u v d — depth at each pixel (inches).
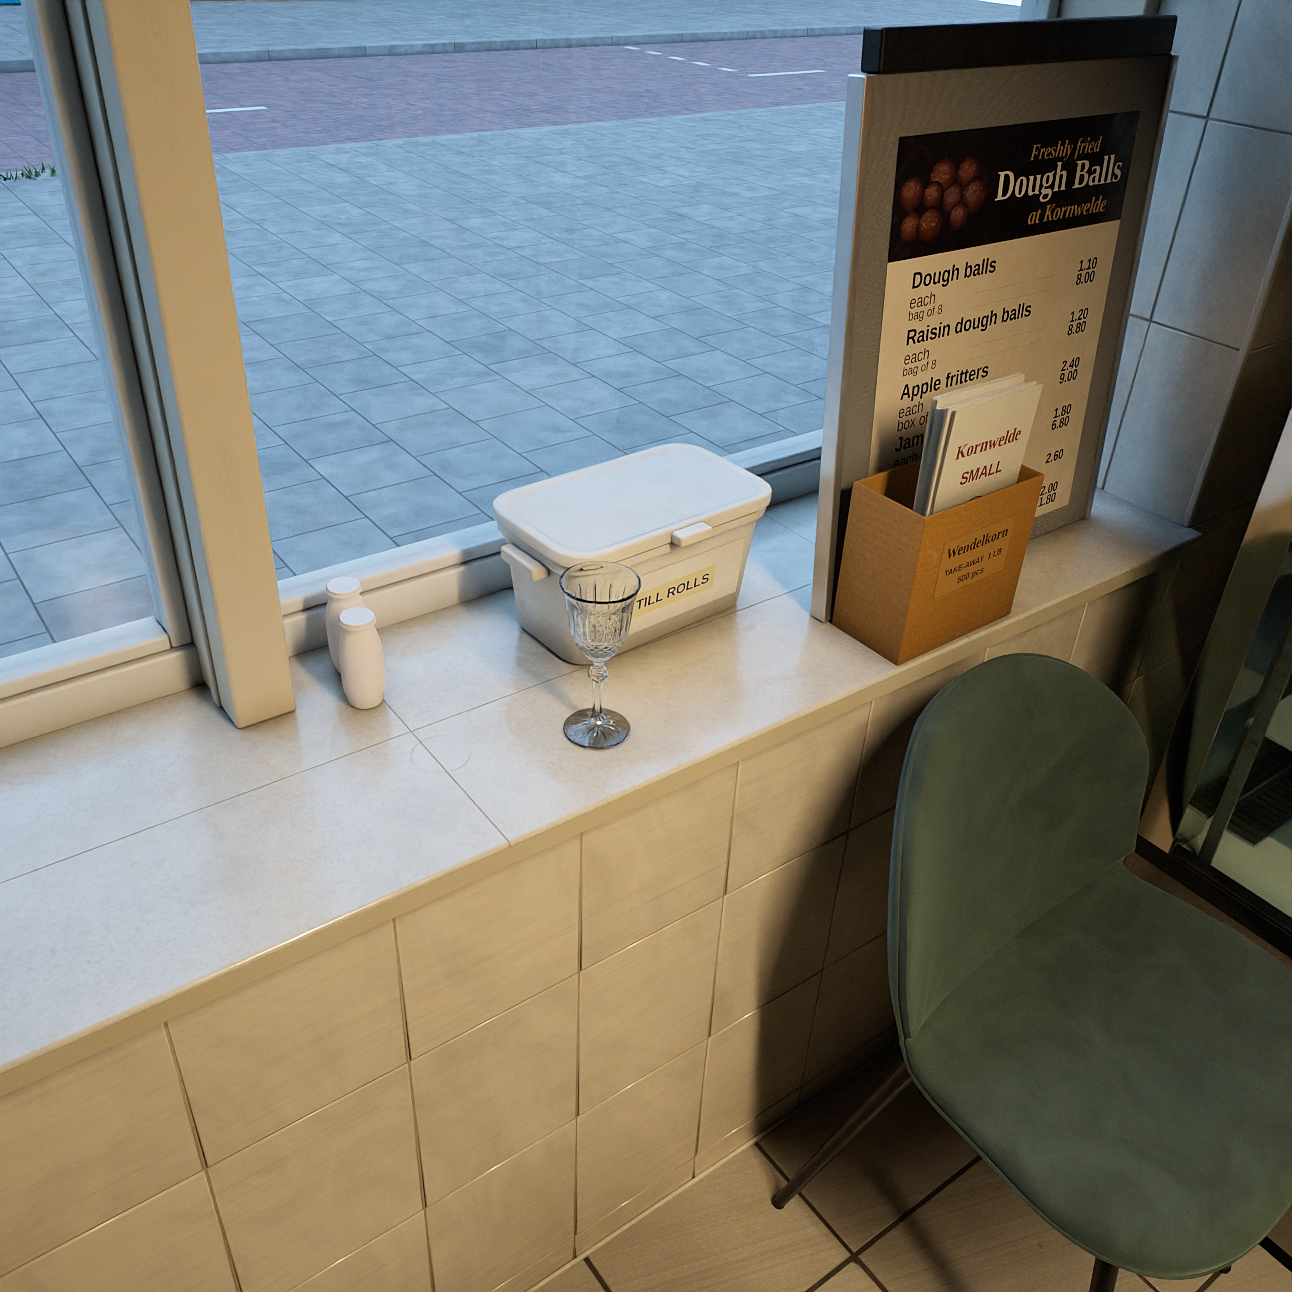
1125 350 64.05
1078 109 50.94
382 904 38.97
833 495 51.23
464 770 44.57
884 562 50.36
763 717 48.16
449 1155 50.10
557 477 52.30
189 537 42.76
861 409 50.27
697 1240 62.80
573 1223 59.67
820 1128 68.74
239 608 43.40
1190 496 63.48
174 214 35.72
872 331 48.78
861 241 46.40
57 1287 39.76
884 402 50.93
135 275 37.59
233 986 36.70
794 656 52.02
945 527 48.88
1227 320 59.02
